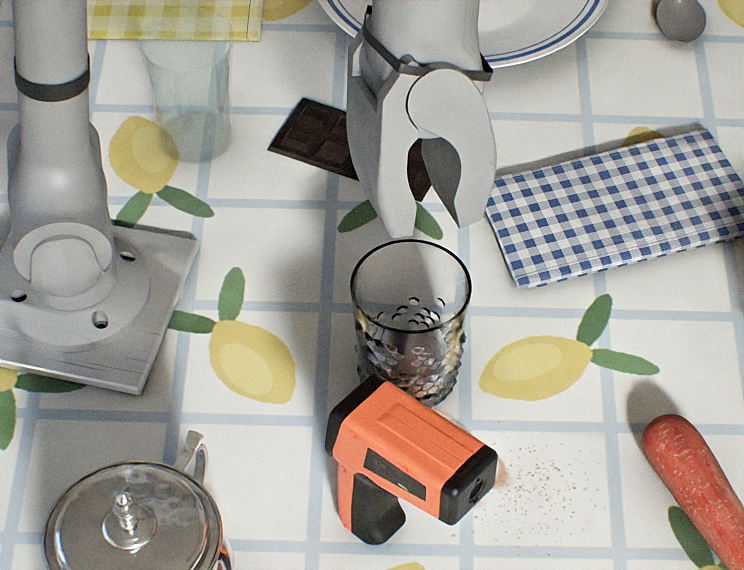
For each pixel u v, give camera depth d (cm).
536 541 110.3
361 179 108.8
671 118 135.4
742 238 127.3
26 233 108.6
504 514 111.6
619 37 141.5
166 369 118.8
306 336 120.9
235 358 119.5
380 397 100.6
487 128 103.2
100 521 96.9
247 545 109.8
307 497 112.3
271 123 134.4
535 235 125.5
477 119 102.7
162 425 115.8
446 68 100.4
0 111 135.0
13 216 111.0
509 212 127.0
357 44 106.0
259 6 142.6
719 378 118.9
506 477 113.5
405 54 100.6
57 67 102.0
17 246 109.2
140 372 117.5
